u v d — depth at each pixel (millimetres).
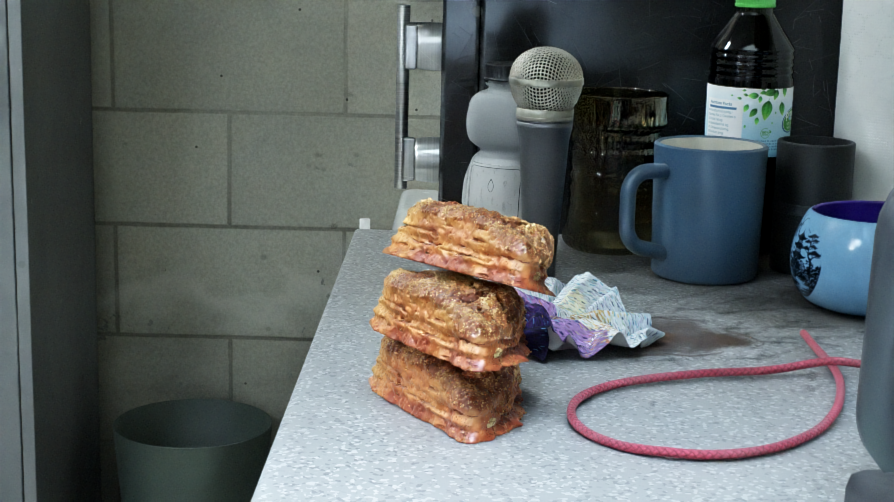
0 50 2303
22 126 2326
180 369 2844
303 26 2709
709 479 718
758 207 1099
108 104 2744
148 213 2784
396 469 721
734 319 1009
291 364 2838
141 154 2761
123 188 2775
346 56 2719
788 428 794
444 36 1295
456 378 772
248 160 2760
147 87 2736
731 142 1143
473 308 760
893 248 508
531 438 769
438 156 1353
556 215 1082
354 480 706
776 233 1143
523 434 775
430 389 787
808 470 733
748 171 1083
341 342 932
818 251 1009
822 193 1117
